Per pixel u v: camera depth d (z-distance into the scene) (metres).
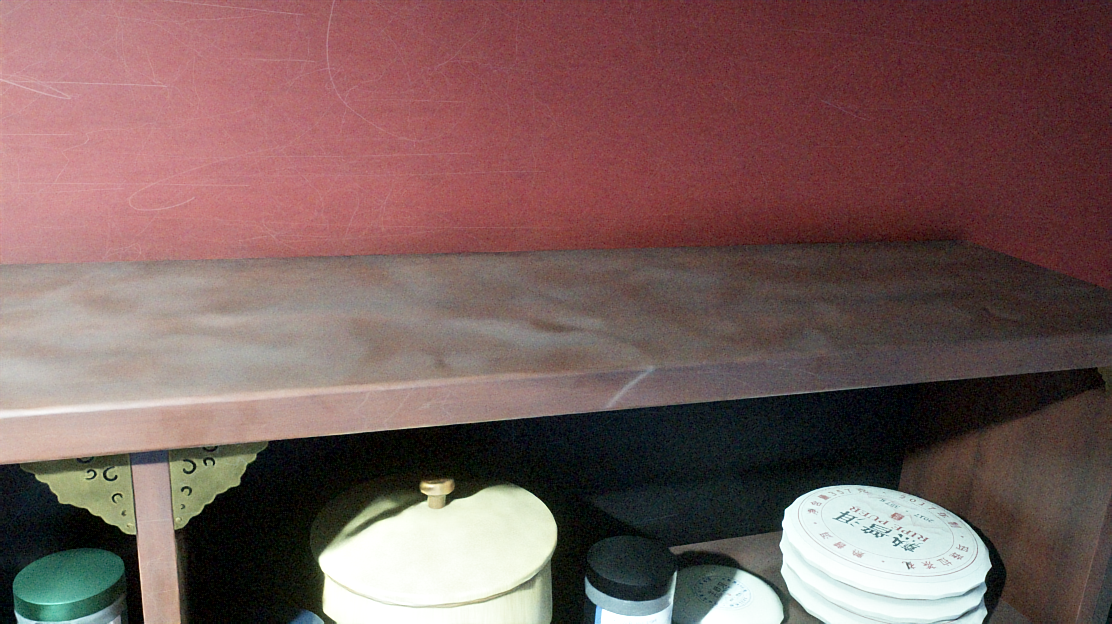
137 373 0.532
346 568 0.687
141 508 0.541
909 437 1.071
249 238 0.770
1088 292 0.839
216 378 0.533
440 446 0.876
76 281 0.682
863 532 0.909
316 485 0.846
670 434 0.960
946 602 0.861
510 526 0.740
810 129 0.916
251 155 0.750
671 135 0.868
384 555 0.694
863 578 0.852
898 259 0.911
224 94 0.730
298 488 0.841
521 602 0.710
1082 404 0.853
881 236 0.985
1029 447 0.912
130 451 0.504
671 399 0.612
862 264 0.883
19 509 0.765
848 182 0.950
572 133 0.835
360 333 0.618
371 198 0.793
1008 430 0.935
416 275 0.753
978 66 0.960
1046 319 0.751
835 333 0.682
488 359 0.588
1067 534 0.876
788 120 0.905
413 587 0.670
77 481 0.523
